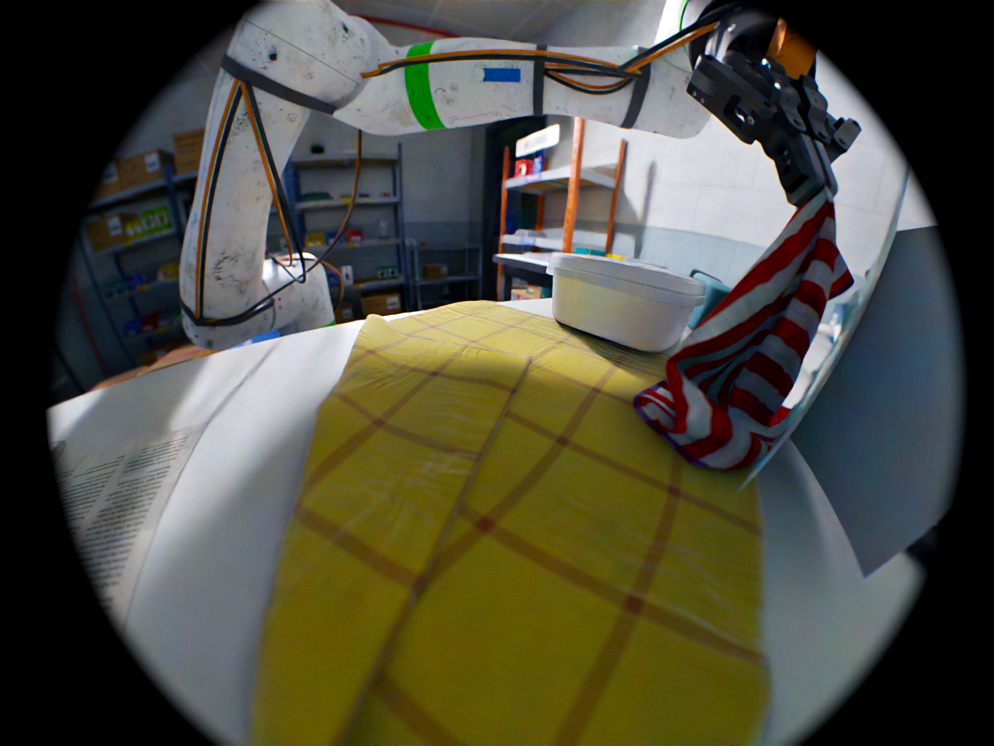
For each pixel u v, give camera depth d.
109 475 0.058
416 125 0.274
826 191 0.062
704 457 0.106
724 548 0.070
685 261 1.025
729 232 0.812
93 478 0.053
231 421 0.108
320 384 0.146
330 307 0.507
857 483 0.062
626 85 0.187
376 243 2.118
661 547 0.074
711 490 0.092
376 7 0.742
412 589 0.060
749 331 0.100
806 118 0.063
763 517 0.078
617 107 0.221
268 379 0.147
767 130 0.074
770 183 0.606
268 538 0.065
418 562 0.066
